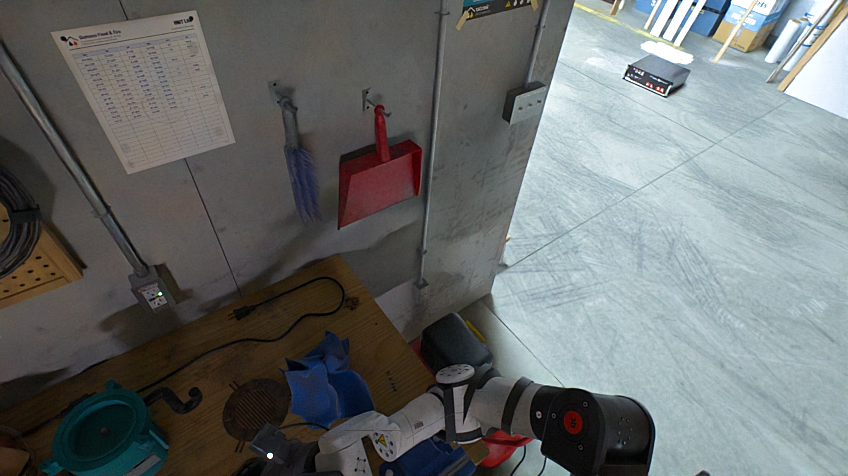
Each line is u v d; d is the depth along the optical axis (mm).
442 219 1701
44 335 986
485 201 1818
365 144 1216
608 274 2635
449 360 1602
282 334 1217
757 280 2681
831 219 3134
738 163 3553
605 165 3415
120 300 1048
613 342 2308
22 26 655
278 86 952
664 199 3170
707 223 3017
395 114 1214
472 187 1689
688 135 3805
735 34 4735
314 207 1135
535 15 1310
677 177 3367
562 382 2133
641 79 4346
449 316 1732
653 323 2409
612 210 3048
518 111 1479
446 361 1605
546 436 657
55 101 735
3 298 854
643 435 657
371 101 1108
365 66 1059
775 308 2539
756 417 2075
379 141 1133
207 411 1060
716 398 2128
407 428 757
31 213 746
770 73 4815
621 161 3467
